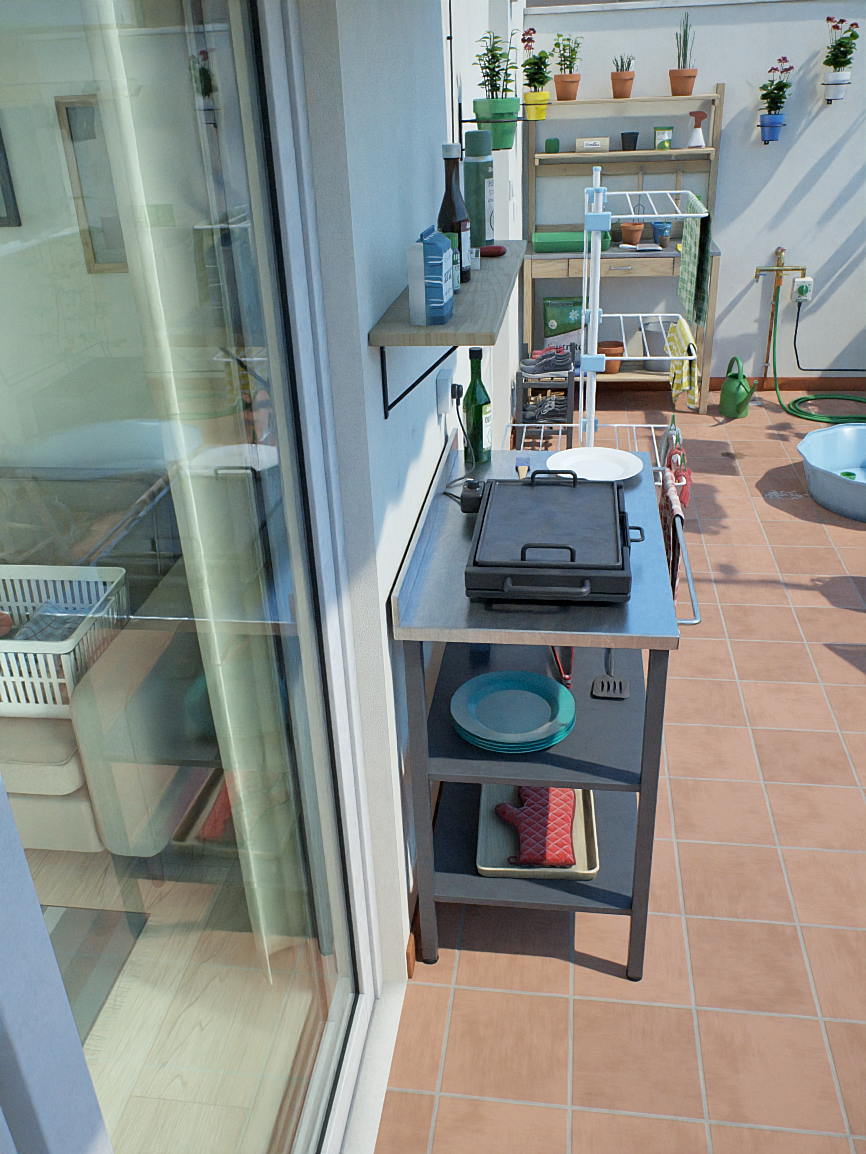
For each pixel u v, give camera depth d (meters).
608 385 5.879
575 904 2.040
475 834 2.238
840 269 5.419
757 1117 1.825
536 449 5.042
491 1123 1.835
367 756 1.860
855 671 3.122
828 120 5.102
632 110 5.206
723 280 5.529
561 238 5.431
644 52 5.078
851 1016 2.007
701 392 5.370
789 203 5.305
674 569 2.278
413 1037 2.005
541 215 5.506
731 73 5.067
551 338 5.612
